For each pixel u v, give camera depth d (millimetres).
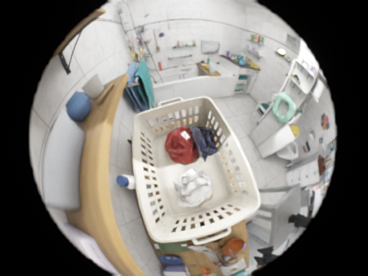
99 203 59
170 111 399
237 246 177
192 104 398
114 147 355
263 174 1057
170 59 1519
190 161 400
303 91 234
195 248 205
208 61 1648
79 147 85
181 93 1573
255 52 999
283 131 683
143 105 700
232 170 316
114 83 187
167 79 1845
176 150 352
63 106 98
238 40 1134
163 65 1604
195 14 641
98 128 111
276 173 1002
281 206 216
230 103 1787
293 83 345
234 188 312
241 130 1463
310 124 464
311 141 466
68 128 64
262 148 1124
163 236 168
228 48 1375
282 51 403
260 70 1230
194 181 309
